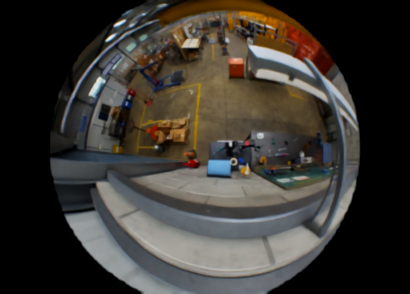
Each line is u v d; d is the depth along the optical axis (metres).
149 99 3.588
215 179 0.904
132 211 0.208
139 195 0.245
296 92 1.851
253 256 0.074
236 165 1.408
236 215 0.184
